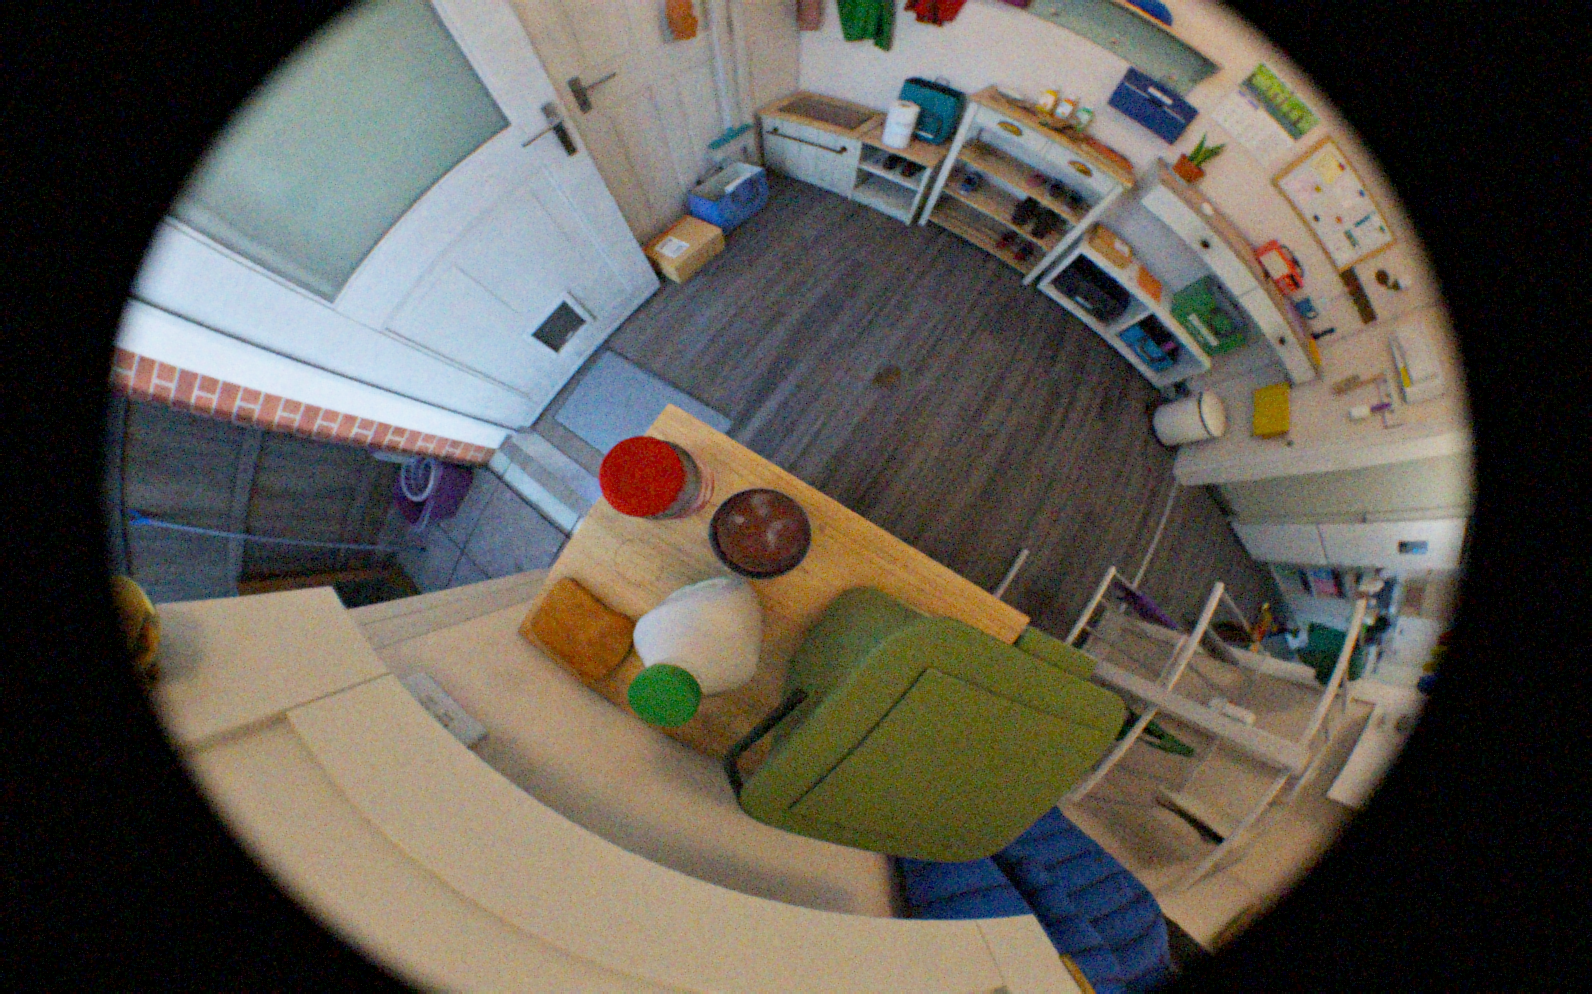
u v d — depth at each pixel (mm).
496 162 509
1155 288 1088
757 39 727
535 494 1435
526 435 1455
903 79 906
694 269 1504
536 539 1416
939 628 164
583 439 1452
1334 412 443
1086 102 569
